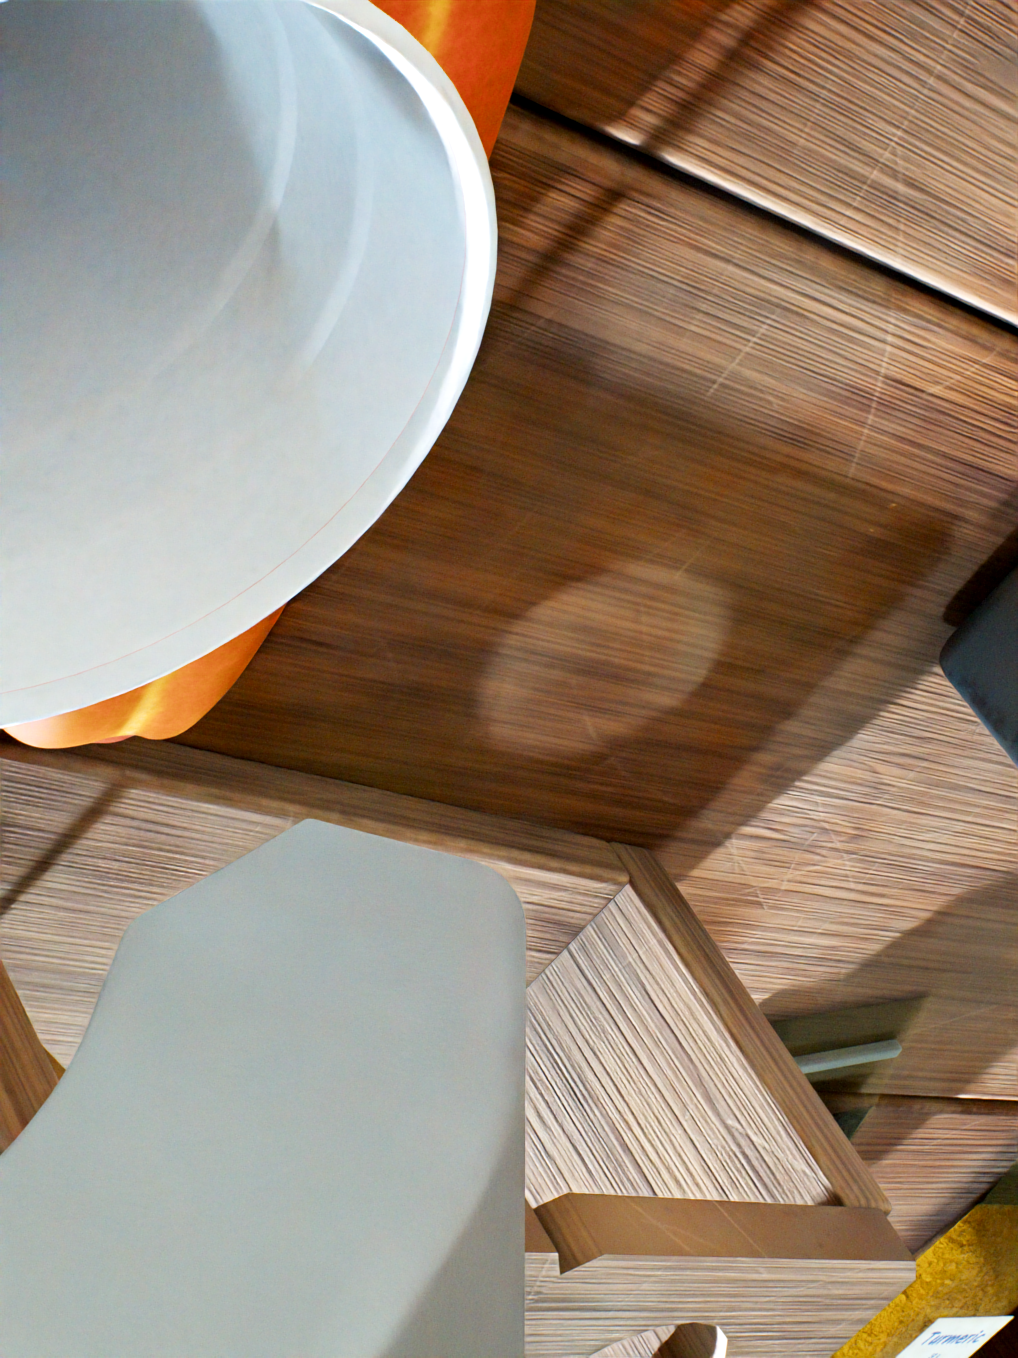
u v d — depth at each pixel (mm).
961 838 612
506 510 440
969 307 473
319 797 460
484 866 184
